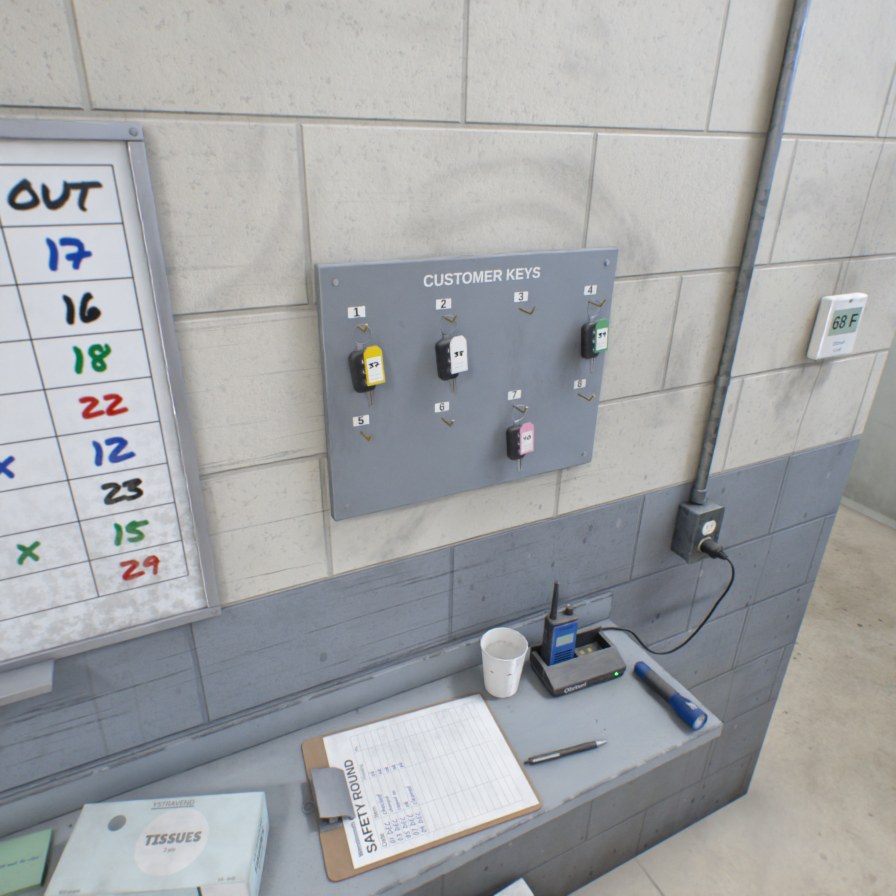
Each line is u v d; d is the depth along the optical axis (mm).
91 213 637
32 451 697
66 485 726
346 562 959
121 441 734
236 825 814
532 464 1023
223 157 680
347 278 771
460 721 1048
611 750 1007
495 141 808
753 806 1952
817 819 1919
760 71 950
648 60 860
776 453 1350
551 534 1136
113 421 722
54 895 735
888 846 1848
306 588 945
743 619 1560
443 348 844
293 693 1012
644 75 866
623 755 999
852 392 1389
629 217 946
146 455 753
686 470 1237
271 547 891
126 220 653
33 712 828
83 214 634
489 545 1078
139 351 706
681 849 1830
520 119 812
